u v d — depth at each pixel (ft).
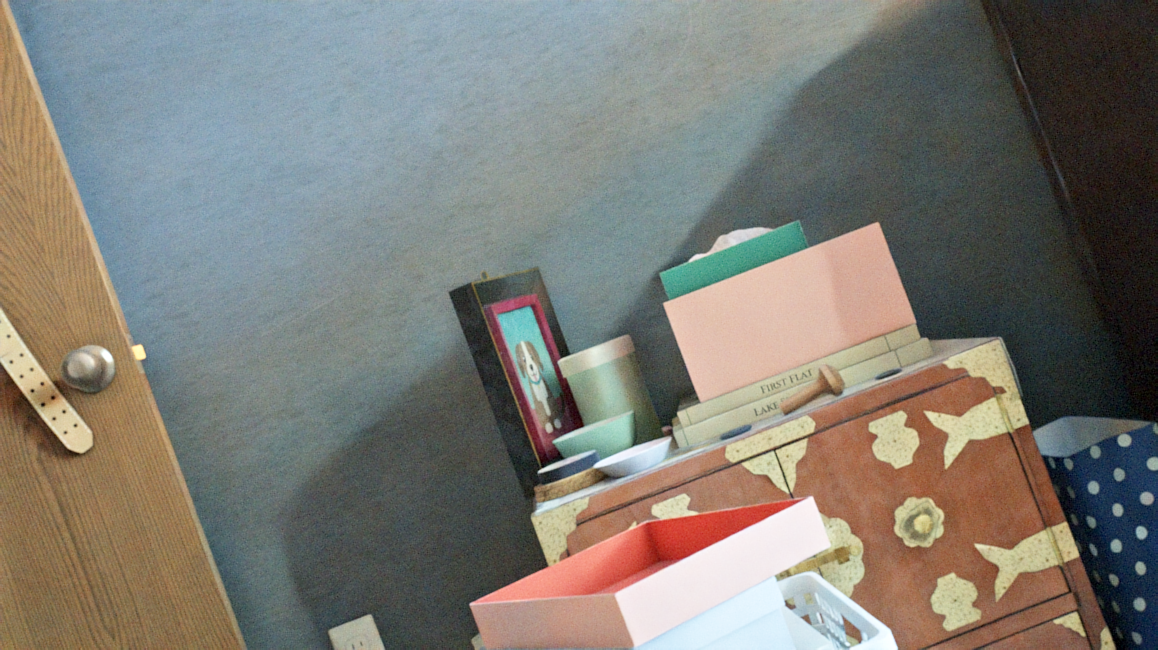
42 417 6.801
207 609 6.870
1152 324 6.278
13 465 6.863
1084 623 5.665
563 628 4.309
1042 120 6.633
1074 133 6.343
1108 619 6.335
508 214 7.367
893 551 5.656
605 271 7.370
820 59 7.421
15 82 6.915
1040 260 7.419
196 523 6.914
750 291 6.030
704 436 5.994
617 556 5.104
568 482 5.924
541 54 7.391
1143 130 5.701
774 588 4.241
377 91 7.368
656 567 5.089
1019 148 7.431
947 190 7.418
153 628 6.860
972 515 5.666
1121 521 6.156
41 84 7.333
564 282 7.364
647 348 7.364
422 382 7.335
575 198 7.376
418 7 7.384
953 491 5.667
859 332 5.998
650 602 4.046
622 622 4.011
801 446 5.655
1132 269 6.272
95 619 6.853
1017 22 6.505
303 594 7.295
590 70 7.394
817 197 7.403
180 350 7.313
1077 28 5.939
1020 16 6.449
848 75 7.422
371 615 7.296
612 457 5.973
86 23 7.346
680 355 7.367
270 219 7.340
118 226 7.323
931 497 5.665
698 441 5.996
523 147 7.377
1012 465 5.675
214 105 7.349
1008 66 6.736
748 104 7.407
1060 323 7.413
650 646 4.056
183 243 7.328
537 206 7.371
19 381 6.791
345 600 7.299
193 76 7.350
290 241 7.339
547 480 6.000
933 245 7.409
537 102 7.384
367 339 7.335
